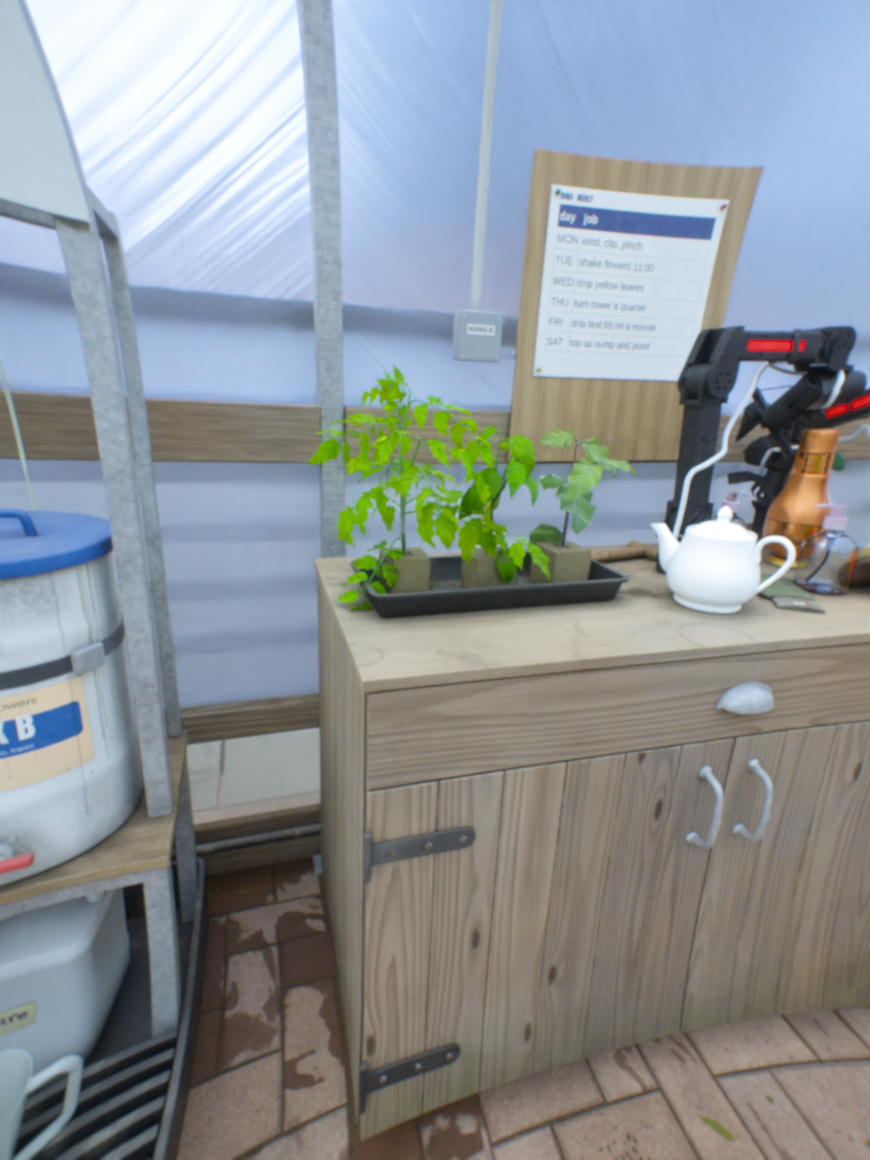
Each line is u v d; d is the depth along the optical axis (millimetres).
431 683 773
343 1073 1152
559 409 1348
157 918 988
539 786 889
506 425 1338
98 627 893
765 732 994
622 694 877
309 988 1286
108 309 780
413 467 827
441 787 838
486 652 836
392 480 942
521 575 1175
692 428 1141
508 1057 1061
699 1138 1128
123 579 887
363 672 764
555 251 1233
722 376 1086
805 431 1246
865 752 1069
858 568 1175
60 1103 1014
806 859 1122
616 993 1094
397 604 928
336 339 1196
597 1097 1145
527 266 1229
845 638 961
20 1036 1086
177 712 1230
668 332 1360
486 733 830
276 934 1400
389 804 821
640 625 957
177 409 1144
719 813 952
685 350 1386
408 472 811
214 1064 1168
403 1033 971
